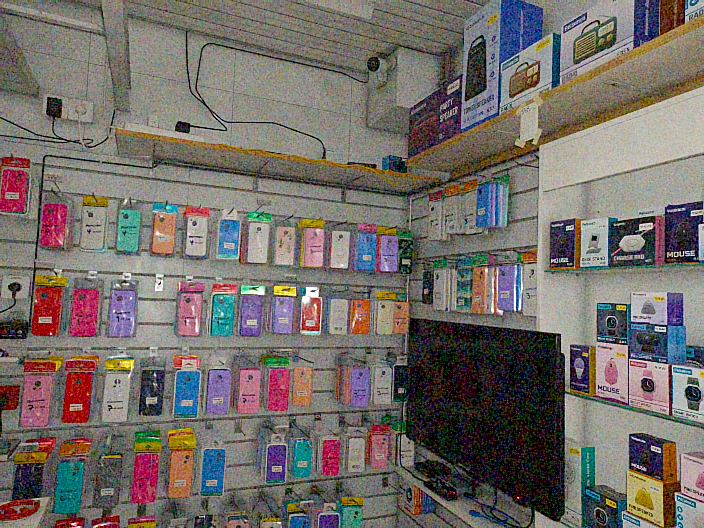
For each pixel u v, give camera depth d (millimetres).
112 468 1812
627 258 1226
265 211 2276
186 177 2151
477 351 1617
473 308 1841
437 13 1976
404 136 2593
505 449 1470
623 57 1184
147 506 2034
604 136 1288
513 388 1455
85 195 2011
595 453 1451
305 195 2354
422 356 1925
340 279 2402
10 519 986
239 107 2268
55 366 1754
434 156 1985
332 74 2453
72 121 2004
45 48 1987
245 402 2012
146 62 2126
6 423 1867
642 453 1168
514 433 1440
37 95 1949
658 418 1288
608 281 1446
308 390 2168
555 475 1298
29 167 1759
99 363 1991
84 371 1809
